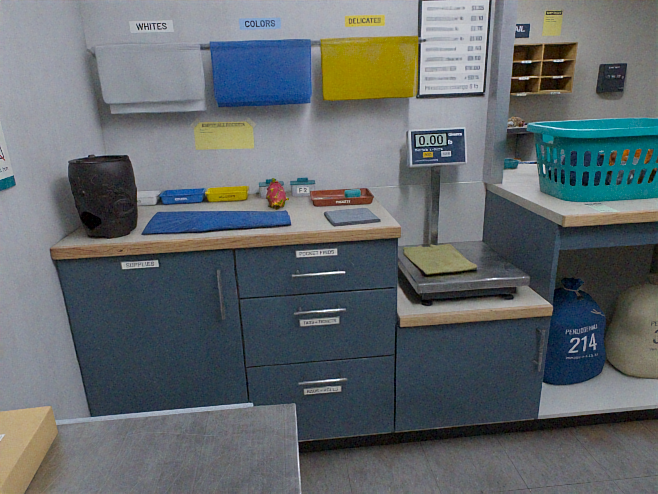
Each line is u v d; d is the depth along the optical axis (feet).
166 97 6.041
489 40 6.419
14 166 4.188
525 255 5.998
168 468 2.167
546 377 6.586
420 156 6.319
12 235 4.088
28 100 4.499
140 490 2.054
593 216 5.130
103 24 5.933
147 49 5.749
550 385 6.634
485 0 6.219
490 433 6.305
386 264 5.144
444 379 5.679
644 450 5.959
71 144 5.362
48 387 4.523
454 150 6.351
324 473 5.783
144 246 4.773
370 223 5.116
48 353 4.562
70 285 4.889
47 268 4.645
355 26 6.204
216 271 4.988
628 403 6.218
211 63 6.186
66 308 4.986
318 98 6.445
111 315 5.032
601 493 5.372
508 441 6.182
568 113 15.671
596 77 15.389
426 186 6.928
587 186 5.540
